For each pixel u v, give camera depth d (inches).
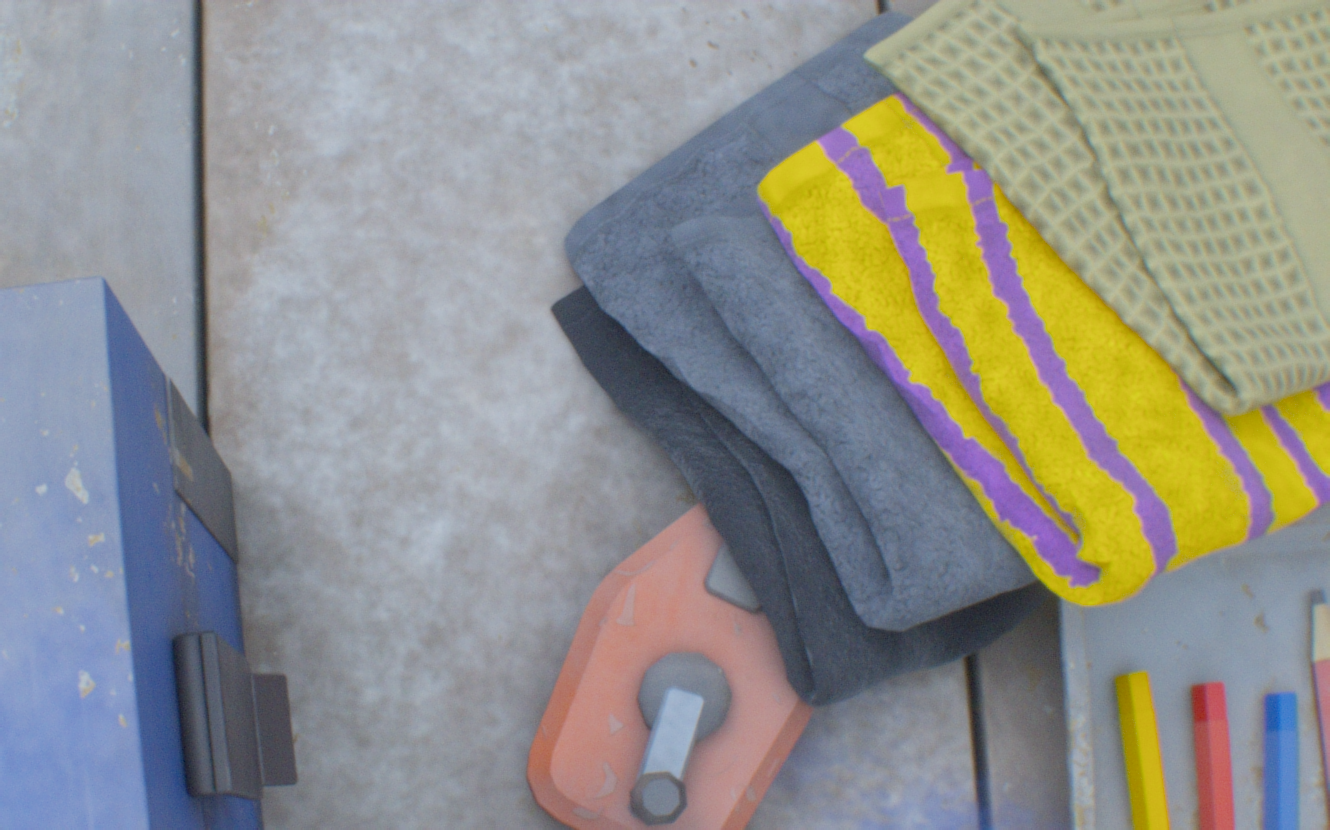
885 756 20.45
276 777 17.25
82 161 22.17
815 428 19.15
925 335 19.80
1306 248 20.83
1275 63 22.10
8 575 13.42
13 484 13.58
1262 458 19.22
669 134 22.23
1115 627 20.62
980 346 19.28
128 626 13.35
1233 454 19.08
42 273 21.83
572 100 22.33
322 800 20.36
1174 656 20.53
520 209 22.00
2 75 22.46
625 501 21.16
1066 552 18.48
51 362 13.80
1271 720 20.03
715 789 19.06
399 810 20.33
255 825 19.46
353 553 21.02
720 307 19.93
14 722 13.16
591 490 21.19
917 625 20.01
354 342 21.61
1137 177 20.23
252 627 20.82
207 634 15.14
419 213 21.99
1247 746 20.26
